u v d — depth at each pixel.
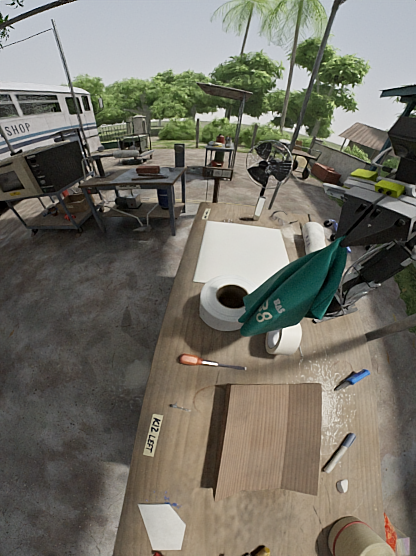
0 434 0.529
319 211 2.609
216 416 0.325
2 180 1.195
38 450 0.534
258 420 0.306
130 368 1.032
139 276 1.539
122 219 2.121
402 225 0.112
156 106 7.804
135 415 0.824
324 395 0.348
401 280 1.681
